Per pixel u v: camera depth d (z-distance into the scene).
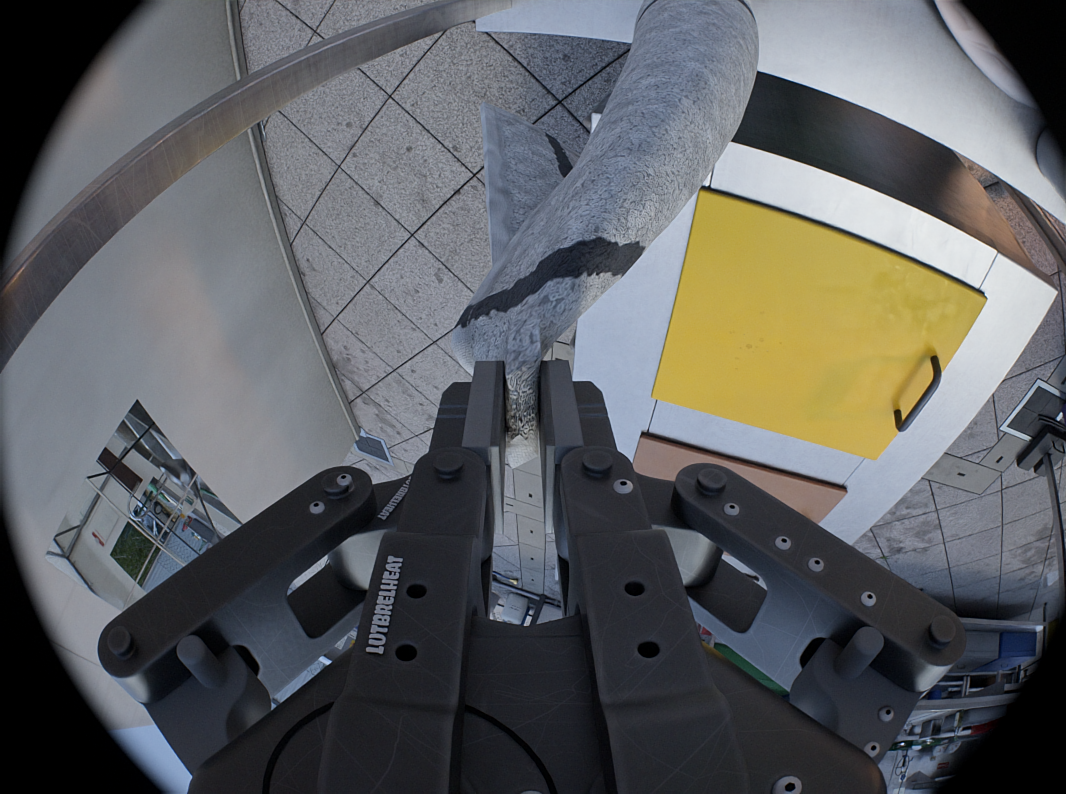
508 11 0.396
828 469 0.680
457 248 1.819
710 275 0.515
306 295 2.312
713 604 0.082
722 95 0.183
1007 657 2.103
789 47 0.338
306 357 2.438
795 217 0.431
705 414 0.686
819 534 0.070
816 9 0.297
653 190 0.143
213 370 1.788
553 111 1.313
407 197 1.707
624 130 0.151
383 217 1.811
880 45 0.294
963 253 0.373
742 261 0.488
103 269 1.119
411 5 1.136
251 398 2.068
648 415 0.727
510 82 1.277
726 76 0.190
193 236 1.495
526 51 1.188
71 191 0.872
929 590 2.507
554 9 0.384
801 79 0.357
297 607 0.078
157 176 0.150
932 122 0.321
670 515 0.083
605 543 0.064
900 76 0.306
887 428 0.569
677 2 0.231
